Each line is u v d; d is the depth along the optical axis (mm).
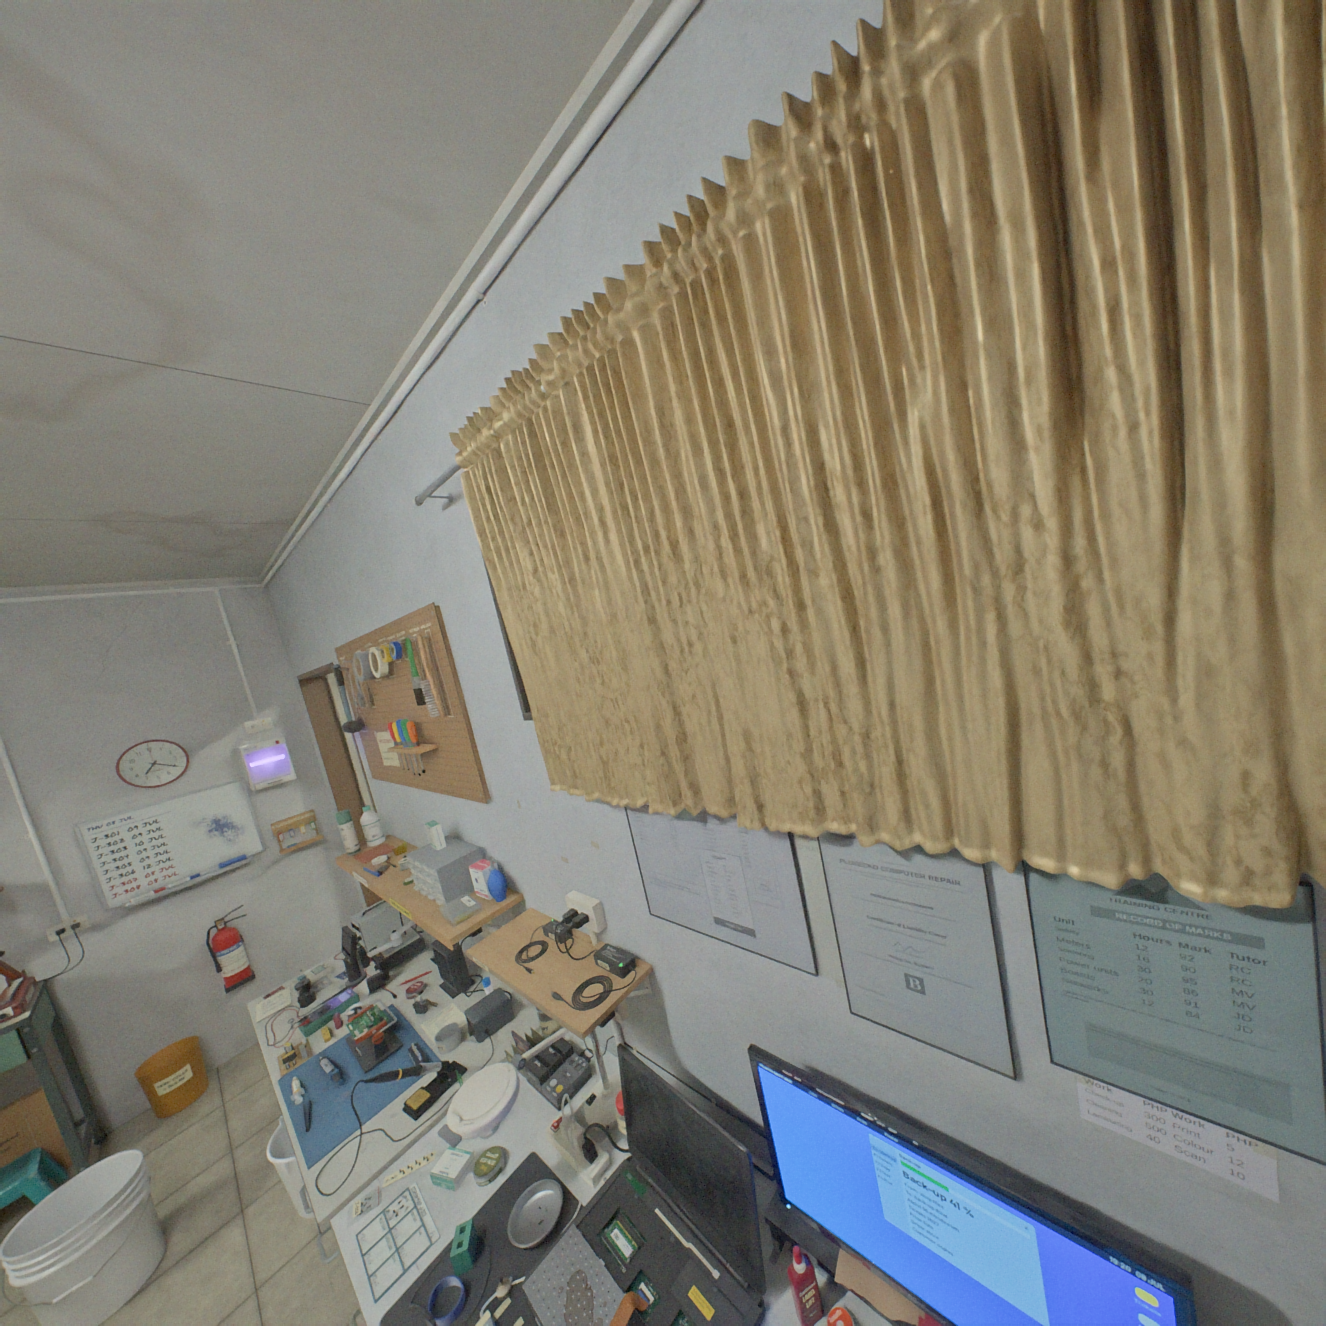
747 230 535
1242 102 324
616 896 1136
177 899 2540
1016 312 415
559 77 678
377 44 603
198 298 912
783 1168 800
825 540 553
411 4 574
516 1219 964
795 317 518
